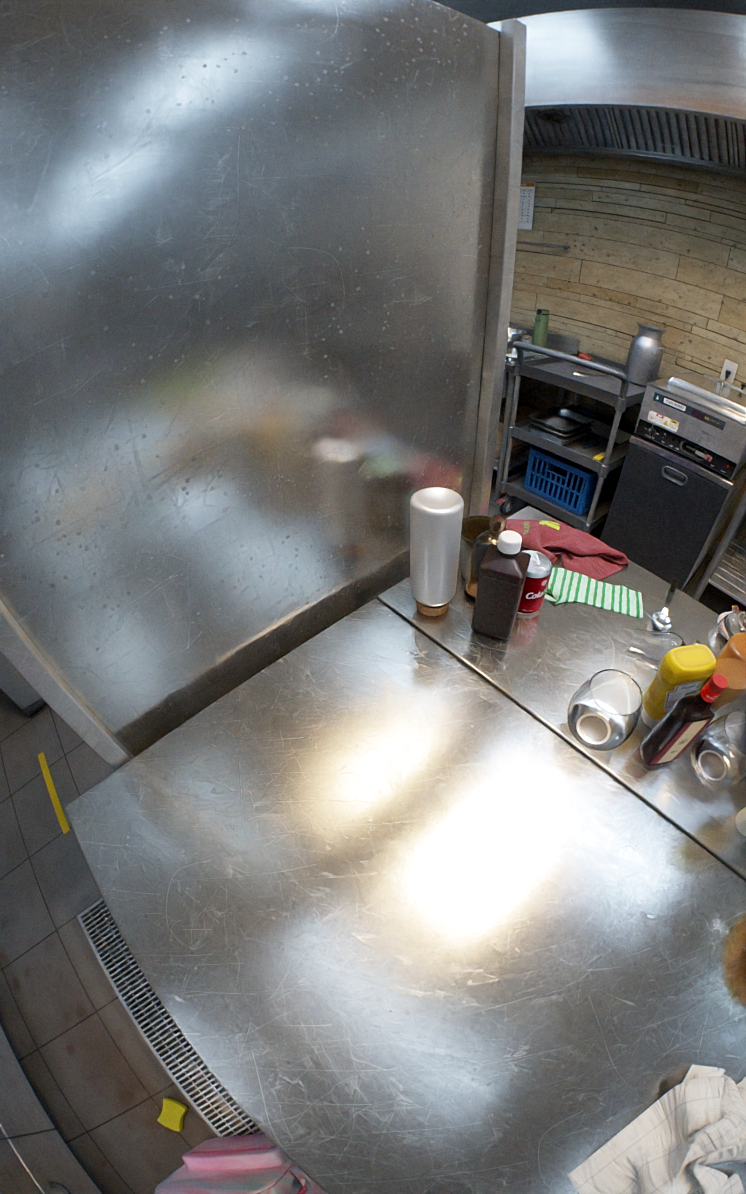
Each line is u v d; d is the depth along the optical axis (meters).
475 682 0.647
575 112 0.985
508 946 0.414
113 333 0.284
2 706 1.494
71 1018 0.789
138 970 0.937
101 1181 0.441
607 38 0.406
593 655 0.682
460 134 0.326
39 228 0.172
